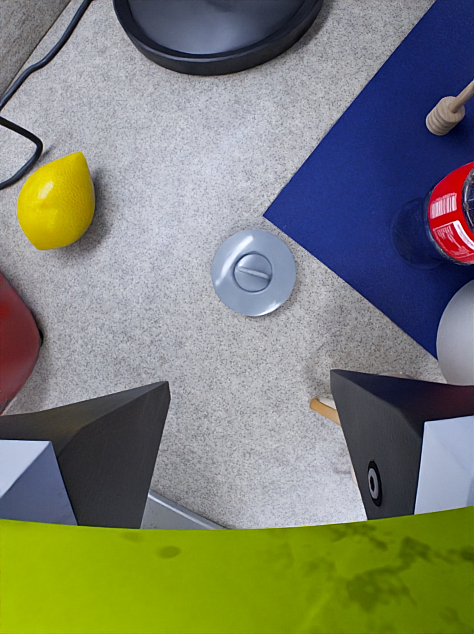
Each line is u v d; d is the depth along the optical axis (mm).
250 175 268
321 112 257
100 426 59
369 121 250
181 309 283
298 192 262
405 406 51
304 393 274
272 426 279
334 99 255
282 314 272
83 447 53
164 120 274
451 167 244
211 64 249
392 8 242
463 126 240
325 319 268
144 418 82
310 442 276
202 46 250
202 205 275
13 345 254
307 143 261
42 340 301
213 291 278
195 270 279
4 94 293
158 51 248
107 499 58
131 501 69
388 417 54
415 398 55
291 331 272
